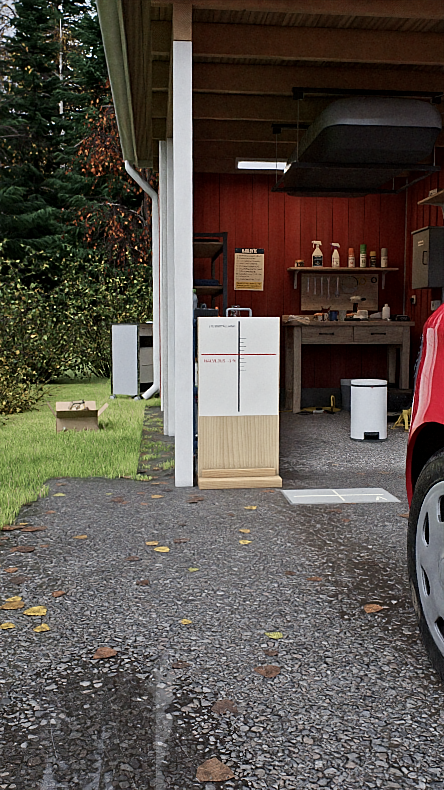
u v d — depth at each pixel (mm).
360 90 4515
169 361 5180
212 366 3525
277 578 2240
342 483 3632
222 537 2683
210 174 6939
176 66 3360
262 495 3366
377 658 1694
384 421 5015
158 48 3912
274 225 7043
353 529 2792
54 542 2618
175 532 2749
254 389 3564
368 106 4138
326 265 7130
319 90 4491
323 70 4587
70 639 1797
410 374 7100
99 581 2211
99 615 1948
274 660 1683
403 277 7217
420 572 1652
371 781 1232
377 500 3251
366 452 4555
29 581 2211
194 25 3919
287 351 7043
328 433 5395
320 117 4310
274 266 7081
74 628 1863
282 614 1956
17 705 1480
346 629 1858
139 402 7195
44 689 1546
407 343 6762
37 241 16191
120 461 4132
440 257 6145
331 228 7101
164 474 3855
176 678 1596
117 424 5477
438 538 1526
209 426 3551
